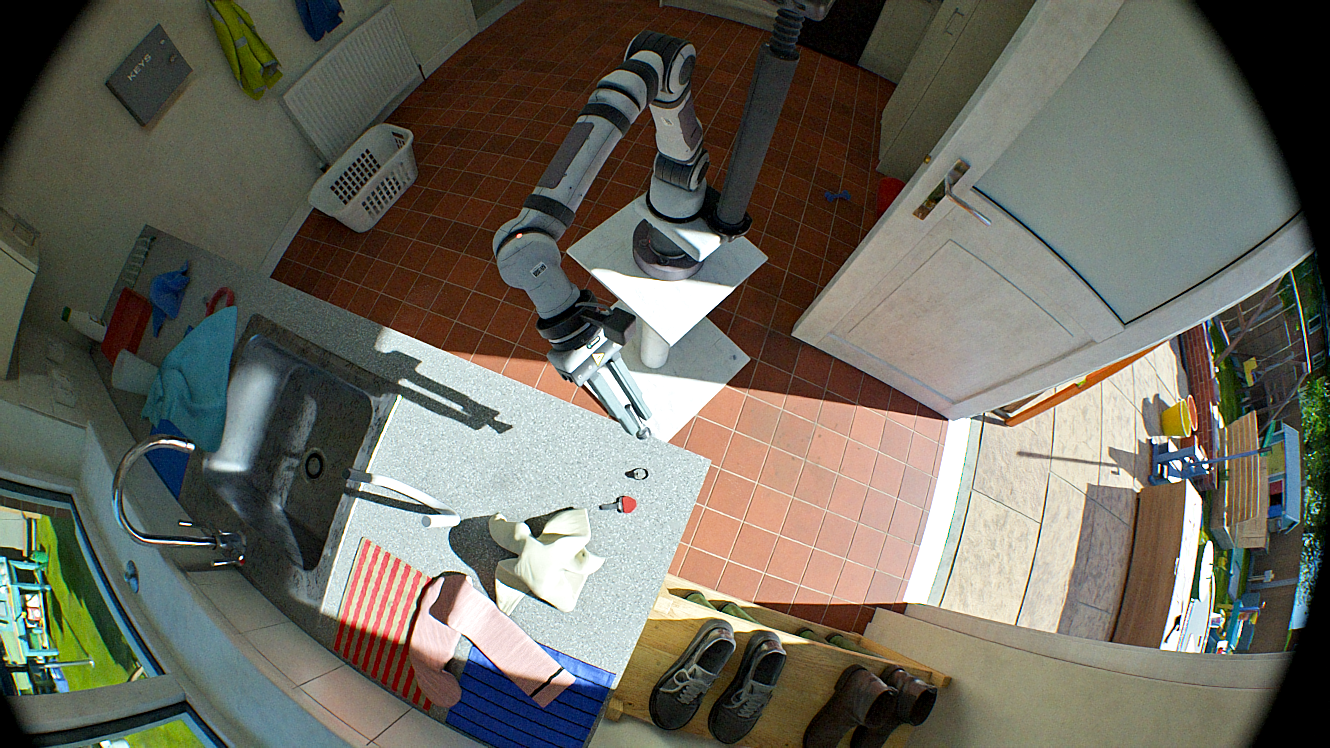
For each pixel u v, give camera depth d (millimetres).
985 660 812
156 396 656
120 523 304
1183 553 1010
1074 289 695
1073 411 1695
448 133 1949
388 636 608
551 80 2050
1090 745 336
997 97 455
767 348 1701
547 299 410
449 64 2121
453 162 1897
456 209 1826
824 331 1555
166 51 411
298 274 1756
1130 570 1433
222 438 699
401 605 621
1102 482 1608
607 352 470
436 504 646
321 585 619
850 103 2090
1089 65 251
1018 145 523
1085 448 1652
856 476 1599
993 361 1162
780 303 1746
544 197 368
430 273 1749
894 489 1590
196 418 673
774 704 911
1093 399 1719
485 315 1708
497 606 624
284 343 716
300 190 1703
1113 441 1666
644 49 358
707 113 1995
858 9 1714
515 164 1888
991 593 1492
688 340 1683
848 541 1545
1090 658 540
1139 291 536
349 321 729
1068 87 328
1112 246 523
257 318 727
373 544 641
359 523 650
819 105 2064
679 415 1620
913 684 789
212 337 716
